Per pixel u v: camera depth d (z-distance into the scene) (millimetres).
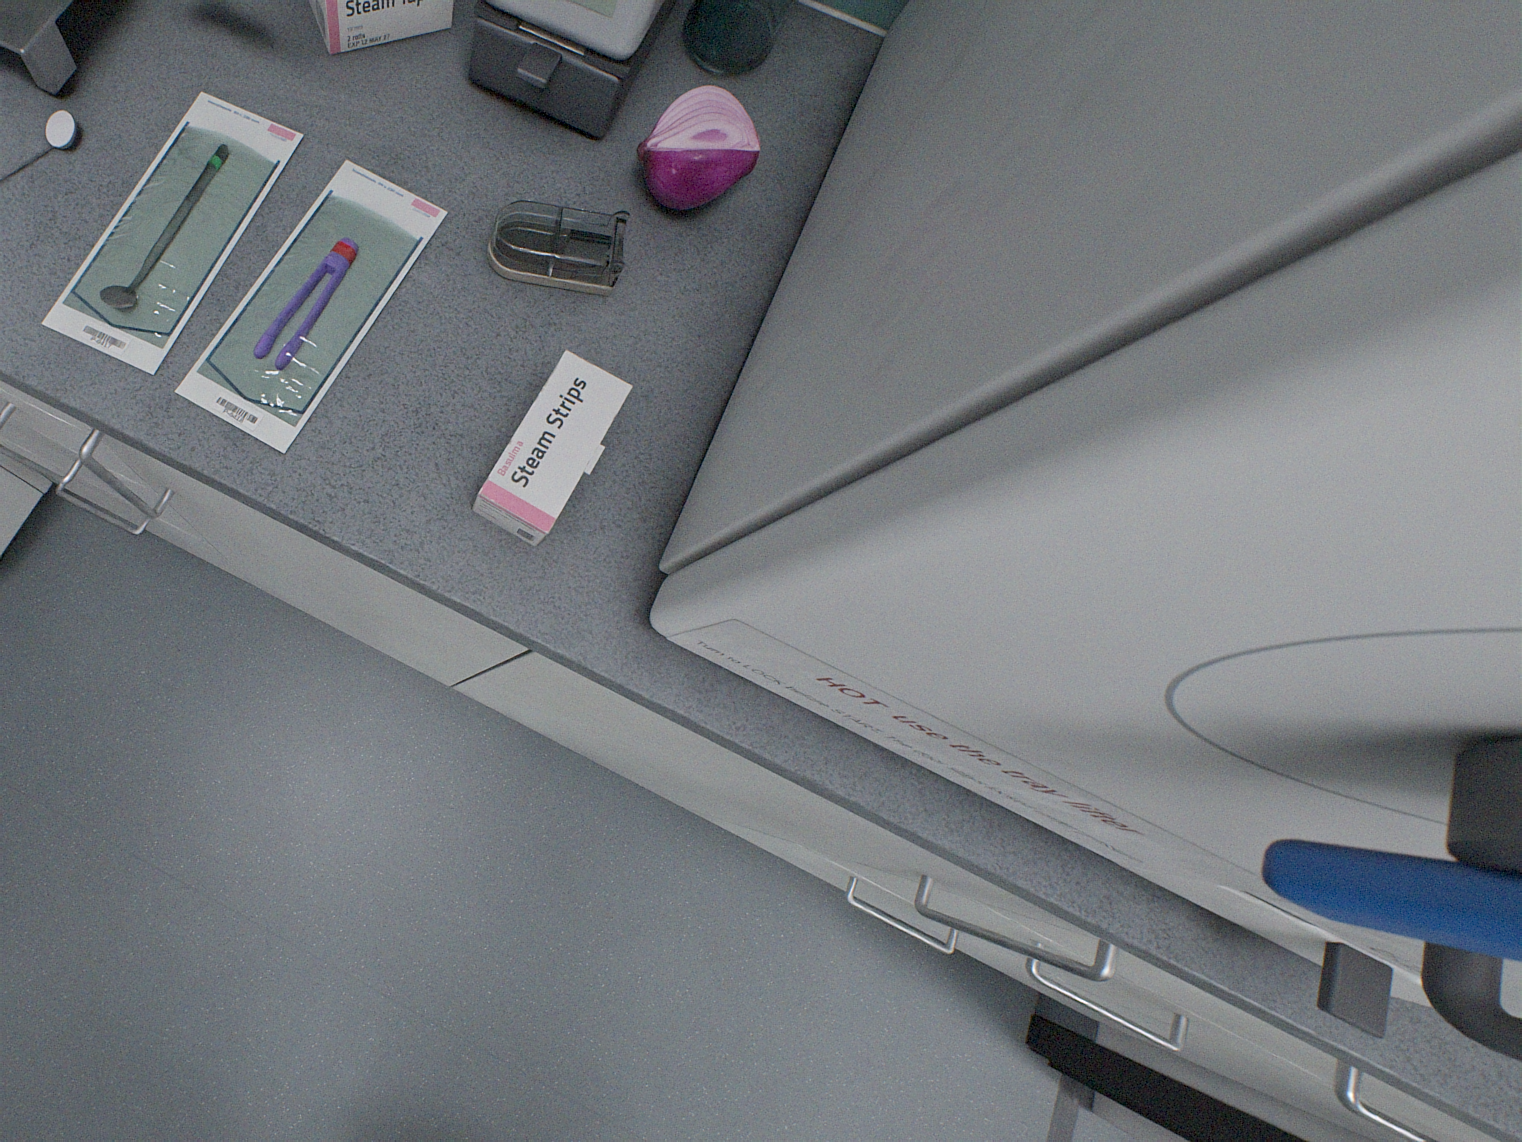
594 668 372
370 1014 1145
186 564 1315
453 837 1216
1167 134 148
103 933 1158
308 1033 1134
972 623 191
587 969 1174
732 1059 1150
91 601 1291
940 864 499
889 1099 1145
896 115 350
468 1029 1145
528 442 370
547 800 1238
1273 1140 855
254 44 464
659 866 1218
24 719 1235
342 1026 1139
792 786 498
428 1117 1113
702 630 304
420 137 451
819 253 363
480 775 1243
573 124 447
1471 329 83
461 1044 1139
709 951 1188
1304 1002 346
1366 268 95
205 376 402
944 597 186
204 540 901
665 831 1233
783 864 1228
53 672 1257
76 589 1295
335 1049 1130
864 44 486
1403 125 100
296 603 1117
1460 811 135
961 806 362
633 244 438
